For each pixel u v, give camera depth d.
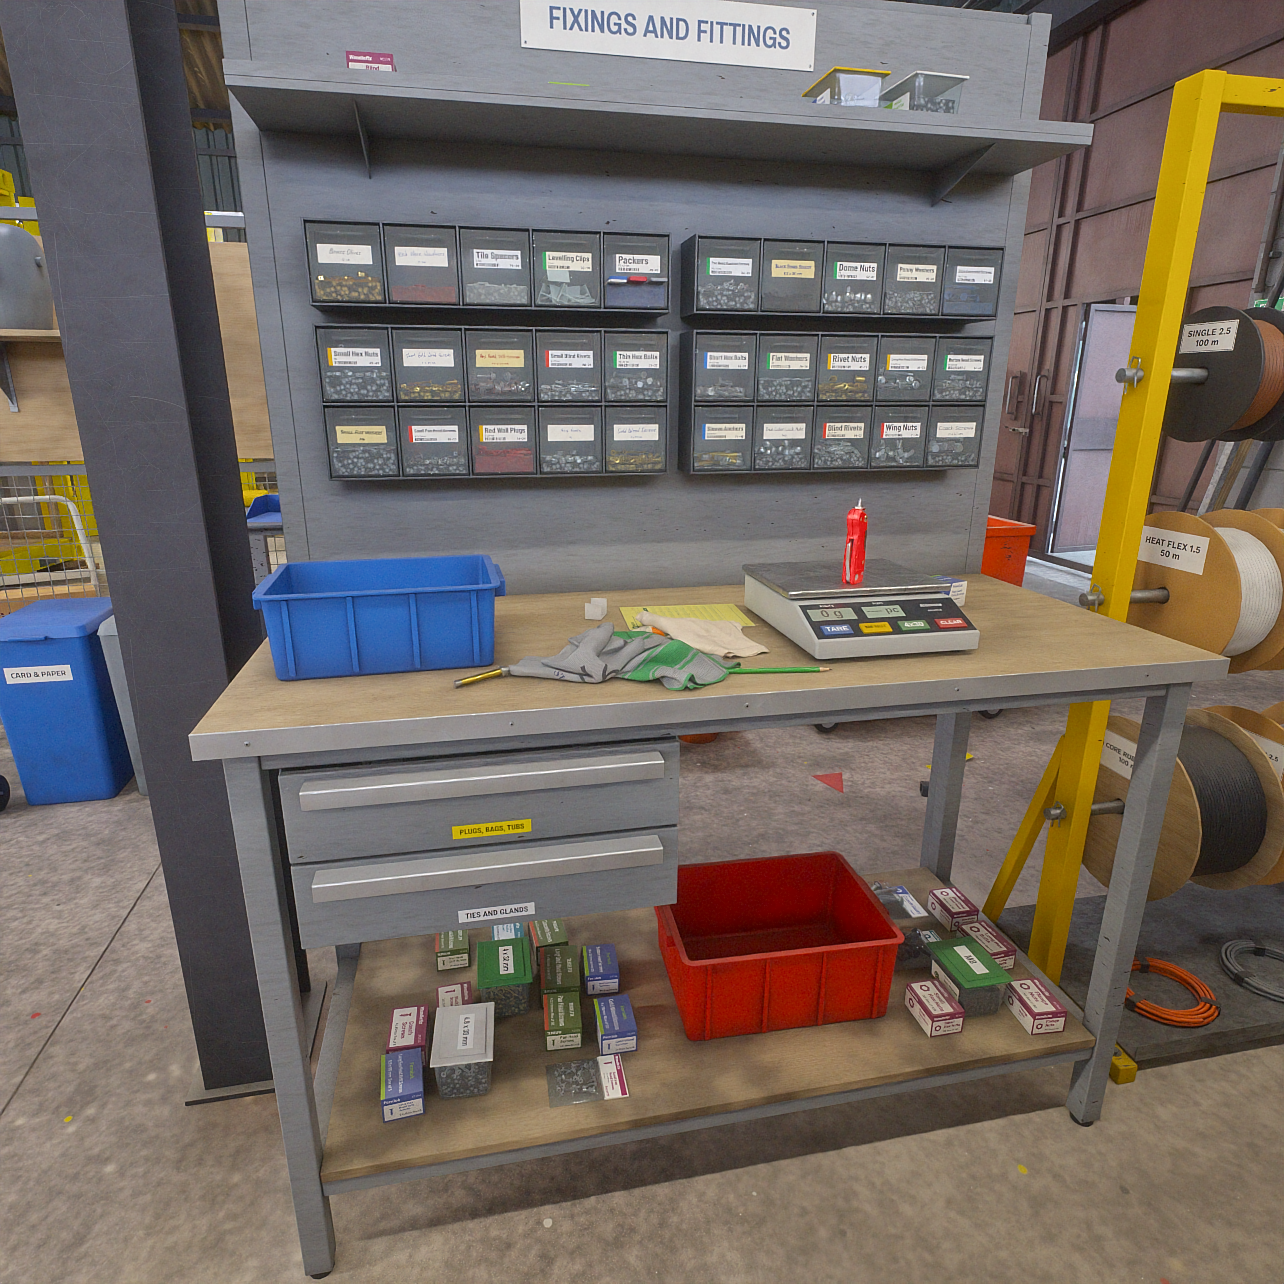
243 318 2.751
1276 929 1.936
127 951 1.926
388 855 1.032
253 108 1.164
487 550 1.518
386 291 1.276
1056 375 6.129
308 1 1.228
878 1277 1.215
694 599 1.519
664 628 1.248
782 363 1.434
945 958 1.485
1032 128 1.303
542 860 1.036
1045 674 1.122
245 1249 1.254
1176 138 1.309
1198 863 1.578
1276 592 1.455
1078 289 5.864
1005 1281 1.210
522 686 1.064
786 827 2.481
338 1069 1.361
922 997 1.436
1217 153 4.747
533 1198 1.334
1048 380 6.166
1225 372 1.388
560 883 1.088
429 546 1.495
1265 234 4.156
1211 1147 1.426
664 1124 1.266
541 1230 1.283
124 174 1.101
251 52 1.232
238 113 1.250
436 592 1.086
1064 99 5.844
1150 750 1.258
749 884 1.641
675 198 1.410
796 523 1.627
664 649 1.088
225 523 1.473
